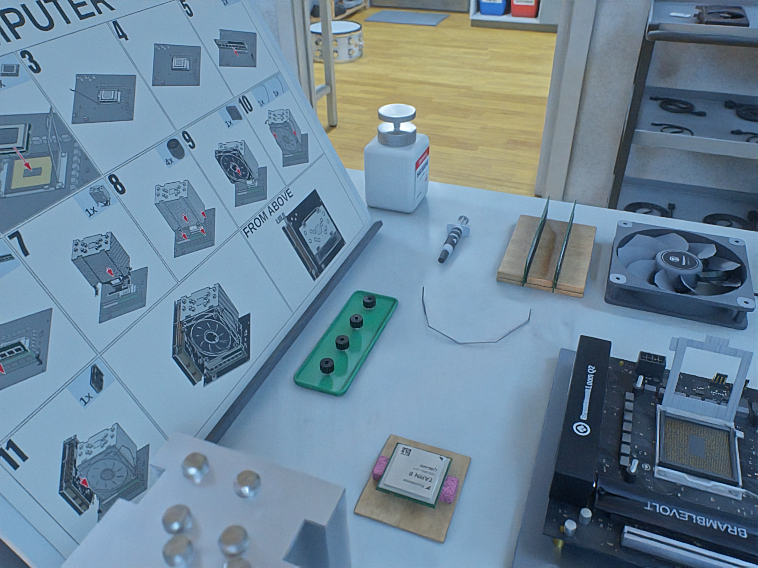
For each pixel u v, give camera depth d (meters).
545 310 0.562
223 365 0.457
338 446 0.439
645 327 0.540
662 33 1.442
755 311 0.555
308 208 0.580
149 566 0.208
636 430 0.417
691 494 0.376
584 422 0.389
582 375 0.423
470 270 0.616
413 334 0.537
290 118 0.586
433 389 0.483
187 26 0.499
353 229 0.635
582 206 0.720
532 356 0.512
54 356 0.356
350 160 2.862
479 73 3.906
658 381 0.453
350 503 0.400
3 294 0.340
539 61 4.097
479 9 4.985
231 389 0.458
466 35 4.681
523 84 3.714
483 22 4.841
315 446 0.439
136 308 0.406
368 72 3.963
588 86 2.106
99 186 0.403
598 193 2.302
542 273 0.587
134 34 0.453
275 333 0.509
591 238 0.638
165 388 0.412
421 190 0.717
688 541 0.351
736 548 0.338
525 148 2.940
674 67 1.978
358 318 0.535
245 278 0.494
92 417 0.366
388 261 0.632
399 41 4.572
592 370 0.427
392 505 0.395
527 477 0.414
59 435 0.349
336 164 0.634
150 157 0.442
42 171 0.373
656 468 0.390
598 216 0.700
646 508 0.359
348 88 3.709
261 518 0.223
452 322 0.550
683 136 1.646
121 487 0.372
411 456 0.409
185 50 0.492
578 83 2.101
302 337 0.537
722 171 2.099
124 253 0.408
